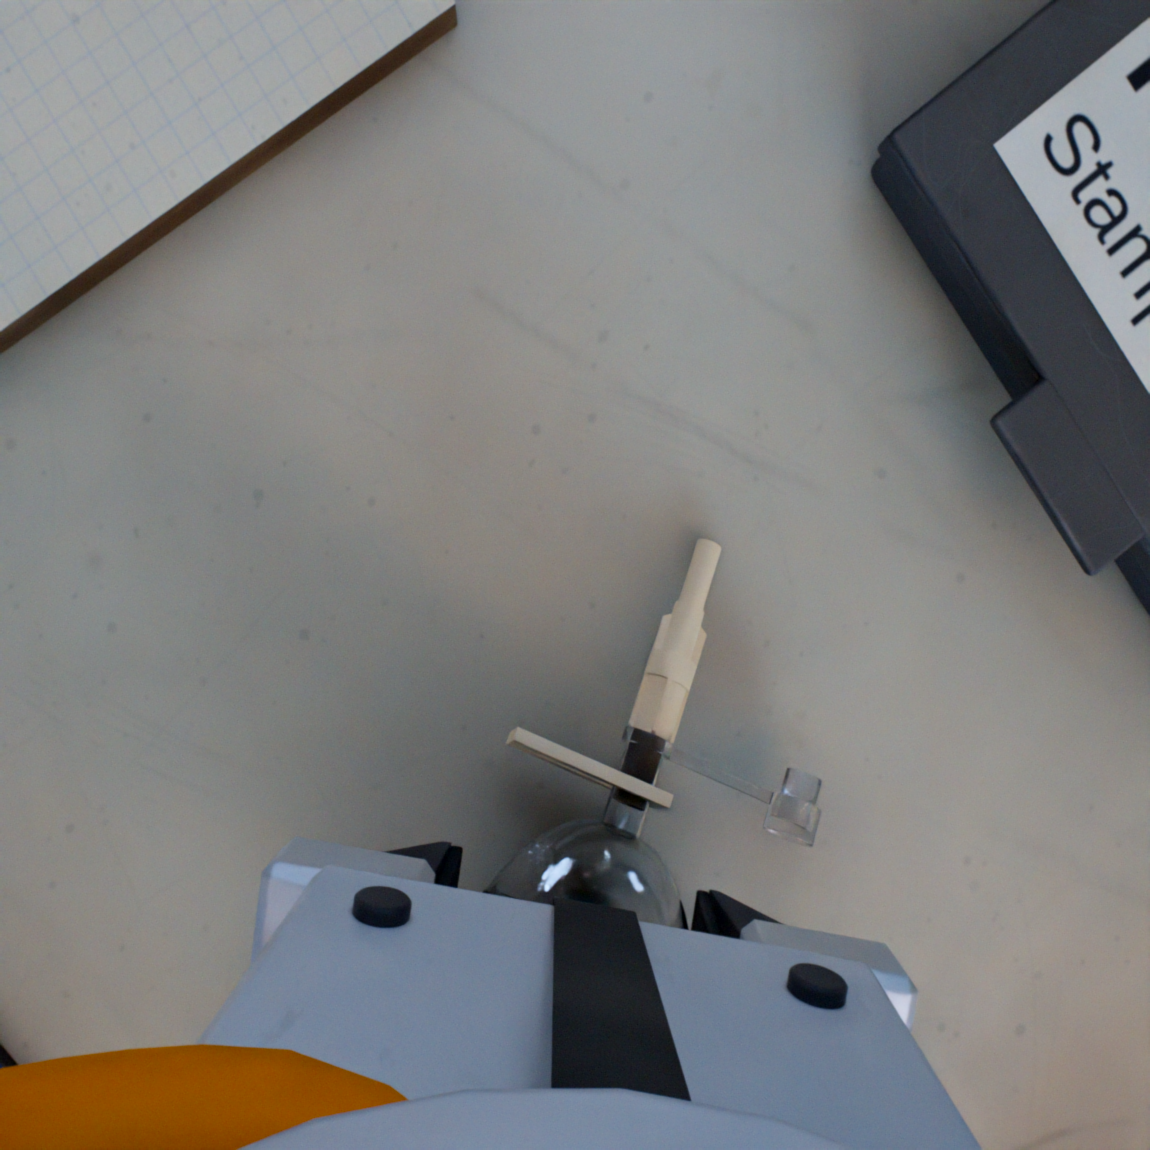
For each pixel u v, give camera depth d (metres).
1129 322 0.157
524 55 0.170
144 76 0.161
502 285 0.170
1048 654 0.175
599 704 0.173
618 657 0.173
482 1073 0.080
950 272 0.166
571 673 0.172
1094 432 0.158
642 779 0.159
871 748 0.175
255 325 0.169
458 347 0.170
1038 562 0.175
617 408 0.172
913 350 0.173
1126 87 0.156
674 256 0.171
